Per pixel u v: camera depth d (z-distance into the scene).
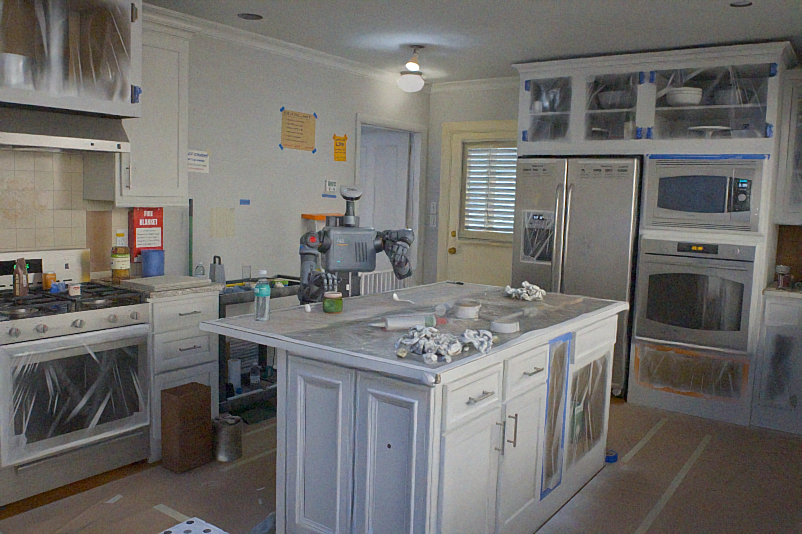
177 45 3.647
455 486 2.190
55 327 2.932
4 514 2.823
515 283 5.115
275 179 4.817
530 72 5.021
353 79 5.422
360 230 3.608
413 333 2.308
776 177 4.338
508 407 2.461
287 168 4.905
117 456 3.240
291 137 4.909
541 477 2.848
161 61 3.578
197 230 4.296
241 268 4.628
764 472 3.541
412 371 2.036
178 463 3.309
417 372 2.025
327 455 2.342
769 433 4.159
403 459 2.143
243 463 3.478
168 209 4.104
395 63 5.354
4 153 3.277
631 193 4.549
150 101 3.546
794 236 4.620
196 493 3.114
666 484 3.372
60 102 2.924
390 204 6.505
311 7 3.783
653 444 3.934
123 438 3.222
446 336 2.336
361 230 3.610
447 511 2.151
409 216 6.427
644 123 4.562
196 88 4.192
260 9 3.852
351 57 5.168
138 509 2.931
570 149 4.888
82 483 3.165
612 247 4.652
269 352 4.917
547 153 4.997
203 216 4.326
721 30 3.933
